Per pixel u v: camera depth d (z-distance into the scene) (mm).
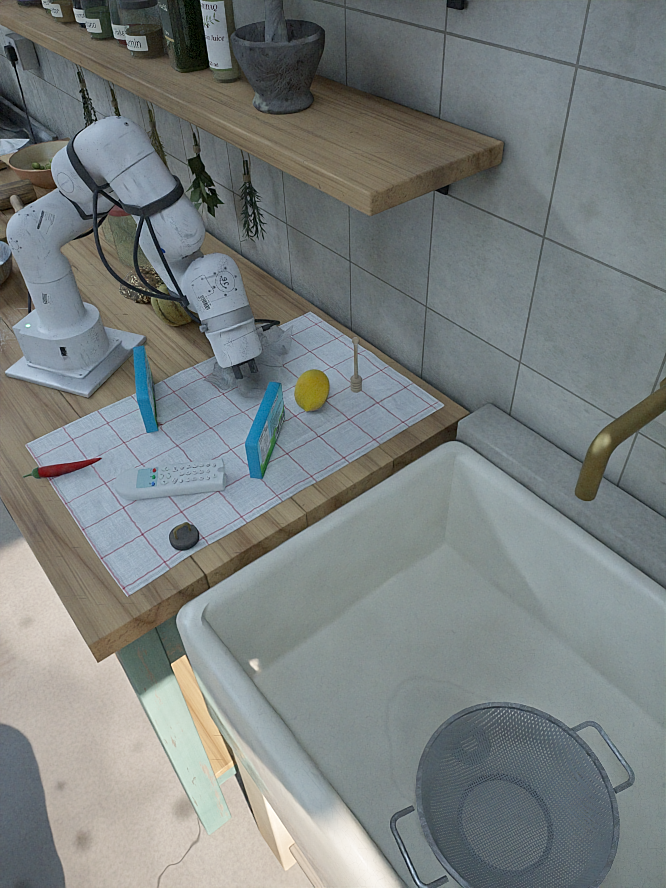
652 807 893
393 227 1116
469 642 1073
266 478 1065
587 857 818
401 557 1144
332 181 814
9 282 1528
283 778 738
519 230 912
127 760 1616
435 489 1088
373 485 1091
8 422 1187
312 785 719
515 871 843
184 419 1171
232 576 914
